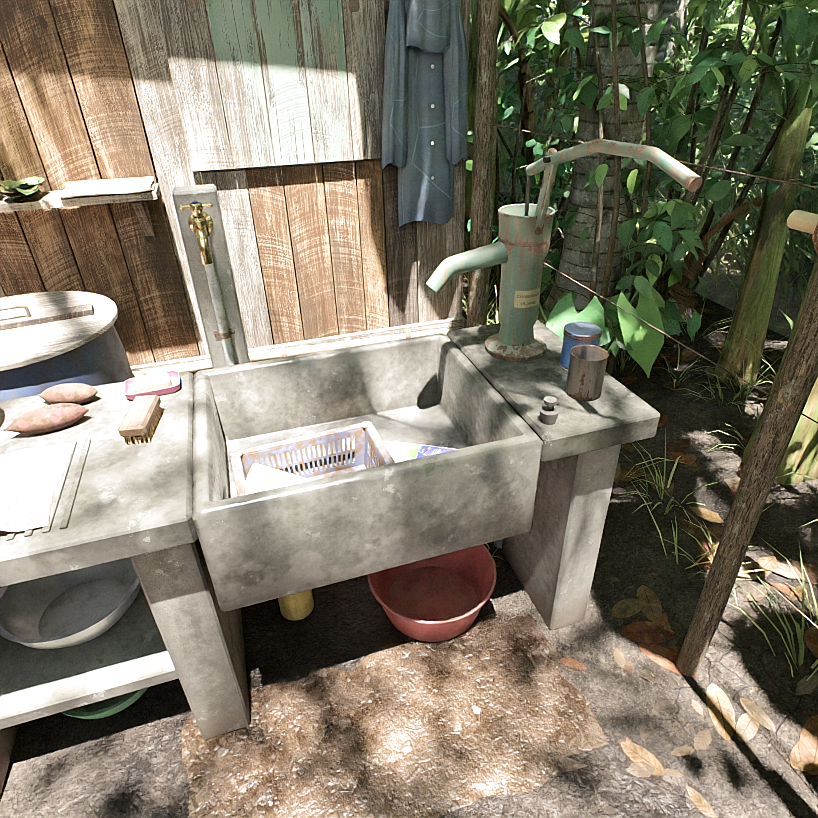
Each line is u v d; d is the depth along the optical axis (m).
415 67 2.095
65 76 1.856
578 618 1.722
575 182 2.913
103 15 1.810
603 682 1.570
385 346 1.622
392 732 1.464
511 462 1.215
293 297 2.465
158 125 2.002
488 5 2.047
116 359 1.782
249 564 1.128
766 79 2.227
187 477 1.125
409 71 2.096
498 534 1.319
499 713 1.500
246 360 1.570
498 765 1.391
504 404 1.332
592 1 2.377
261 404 1.584
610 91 2.273
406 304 2.651
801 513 1.984
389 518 1.185
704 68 1.902
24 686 1.292
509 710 1.507
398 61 2.040
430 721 1.486
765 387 2.577
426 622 1.569
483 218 2.444
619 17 2.348
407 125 2.187
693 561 1.898
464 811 1.310
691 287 2.721
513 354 1.516
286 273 2.403
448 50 2.097
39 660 1.347
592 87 2.546
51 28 1.787
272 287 2.415
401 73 2.062
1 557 0.956
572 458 1.396
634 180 2.412
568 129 3.507
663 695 1.535
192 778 1.381
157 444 1.222
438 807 1.317
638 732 1.453
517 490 1.265
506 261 1.420
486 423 1.410
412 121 2.188
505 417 1.301
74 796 1.352
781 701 1.505
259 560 1.131
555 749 1.421
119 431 1.196
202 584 1.194
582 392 1.325
